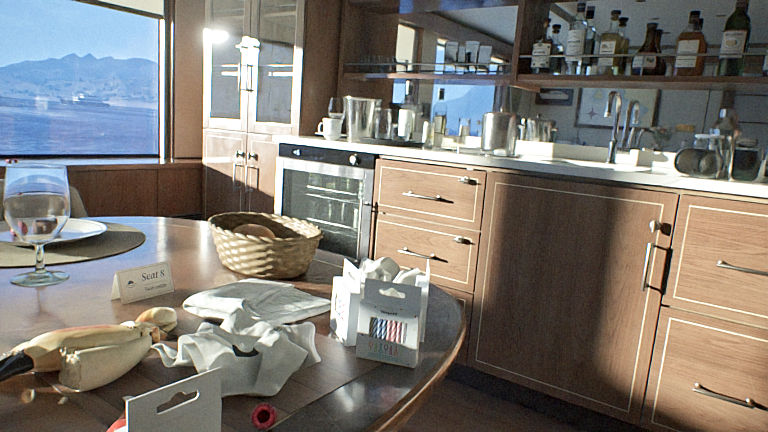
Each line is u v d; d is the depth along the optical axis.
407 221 2.155
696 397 1.611
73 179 2.624
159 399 0.329
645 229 1.647
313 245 0.868
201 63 3.336
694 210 1.565
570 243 1.784
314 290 0.820
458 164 2.020
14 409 0.449
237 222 1.003
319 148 2.395
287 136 2.474
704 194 1.565
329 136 2.413
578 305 1.789
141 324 0.538
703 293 1.573
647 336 1.674
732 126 1.819
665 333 1.643
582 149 2.287
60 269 0.830
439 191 2.055
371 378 0.551
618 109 2.101
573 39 2.175
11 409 0.449
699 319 1.586
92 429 0.430
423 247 2.123
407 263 2.175
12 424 0.429
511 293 1.925
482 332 2.008
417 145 2.295
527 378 1.921
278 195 2.572
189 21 3.223
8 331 0.597
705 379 1.592
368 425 0.465
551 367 1.865
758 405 1.521
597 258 1.739
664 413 1.668
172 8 3.134
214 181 3.129
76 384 0.472
